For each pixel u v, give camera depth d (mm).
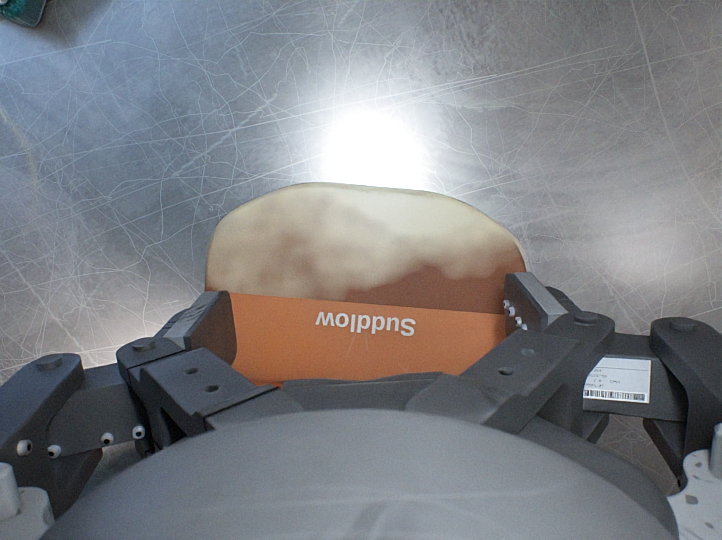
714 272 222
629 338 124
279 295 210
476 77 210
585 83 211
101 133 208
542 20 208
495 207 216
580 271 221
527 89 211
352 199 207
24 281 214
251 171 212
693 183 218
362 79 209
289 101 209
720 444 80
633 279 222
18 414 98
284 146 211
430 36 207
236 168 211
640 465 232
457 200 209
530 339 103
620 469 76
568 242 219
